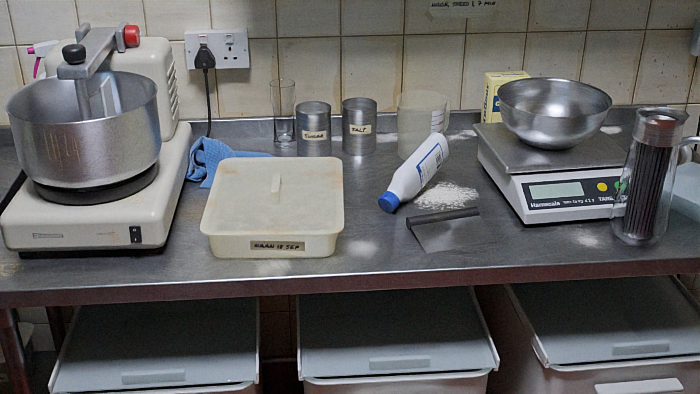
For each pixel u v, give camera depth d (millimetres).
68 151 1317
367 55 1856
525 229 1510
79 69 1350
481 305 2004
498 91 1637
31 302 1340
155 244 1400
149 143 1407
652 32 1892
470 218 1524
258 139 1896
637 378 1551
